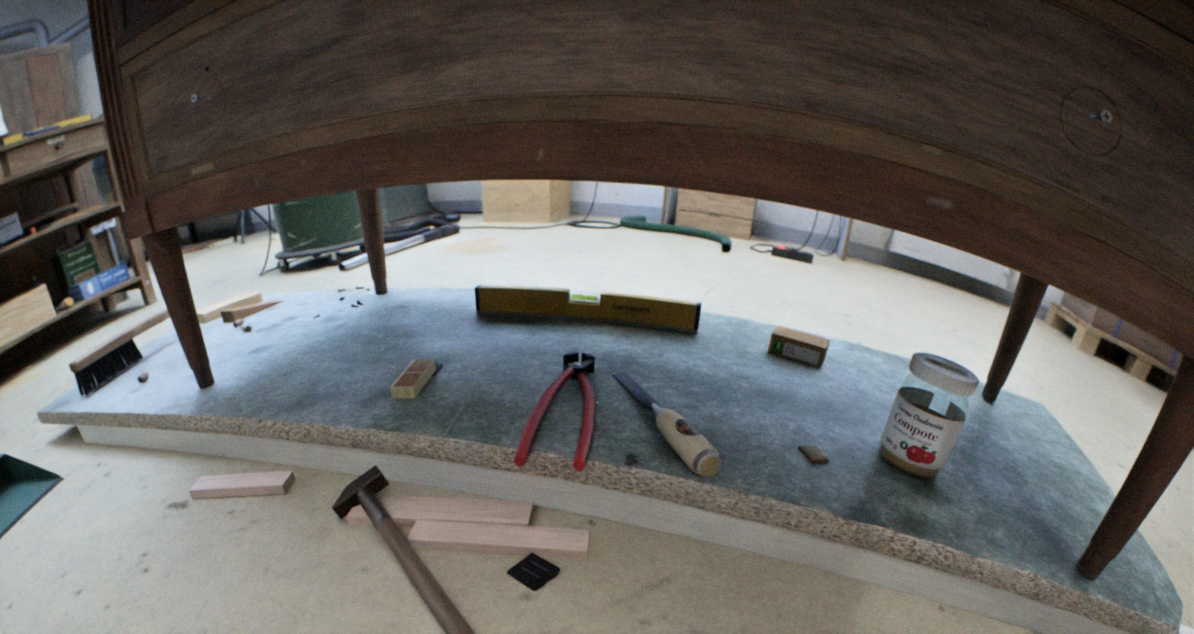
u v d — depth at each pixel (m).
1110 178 0.199
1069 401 1.046
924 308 1.506
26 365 1.341
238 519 0.591
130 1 0.260
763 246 2.031
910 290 1.720
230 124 0.389
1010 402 0.765
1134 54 0.119
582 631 0.474
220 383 0.728
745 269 1.587
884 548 0.485
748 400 0.650
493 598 0.500
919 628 0.481
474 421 0.593
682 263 1.580
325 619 0.481
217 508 0.609
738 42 0.253
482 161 0.379
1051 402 1.008
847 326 1.187
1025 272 0.285
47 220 1.233
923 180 0.276
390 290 1.056
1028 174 0.234
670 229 2.071
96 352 0.759
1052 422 0.732
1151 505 0.349
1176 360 1.370
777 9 0.224
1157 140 0.155
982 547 0.462
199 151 0.418
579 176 0.368
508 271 1.429
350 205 1.557
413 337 0.810
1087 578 0.438
